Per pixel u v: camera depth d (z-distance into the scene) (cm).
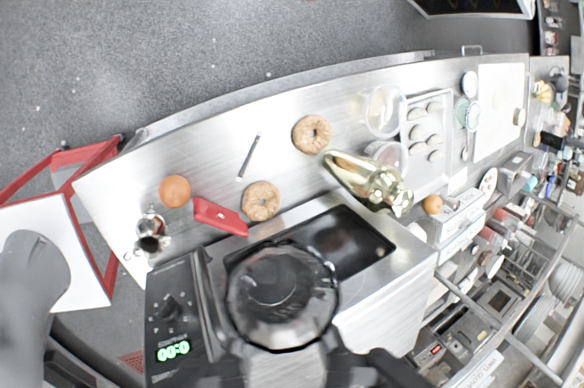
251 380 32.6
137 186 43.8
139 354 168.5
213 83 120.0
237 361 11.2
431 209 76.8
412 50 148.8
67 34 74.9
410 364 228.6
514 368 219.0
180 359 30.8
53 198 43.4
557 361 47.8
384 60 124.7
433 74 61.9
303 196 60.7
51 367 108.3
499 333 62.7
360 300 34.7
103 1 76.6
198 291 42.7
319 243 47.7
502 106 82.1
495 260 139.8
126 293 144.6
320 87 51.1
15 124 76.8
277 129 51.4
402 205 39.8
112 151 93.8
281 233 52.1
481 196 87.2
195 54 109.8
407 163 59.8
